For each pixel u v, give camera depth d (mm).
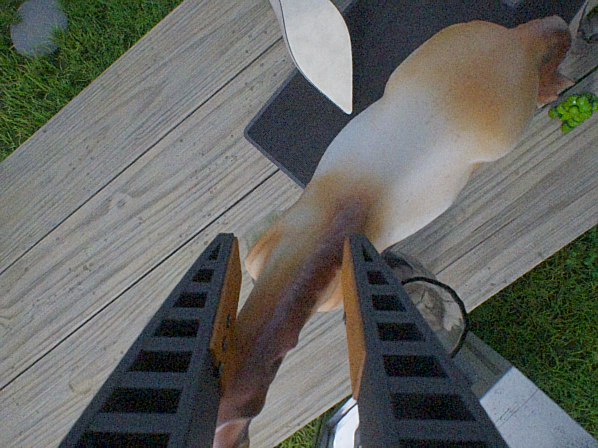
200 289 94
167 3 1421
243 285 531
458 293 479
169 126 567
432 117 128
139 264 562
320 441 949
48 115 1460
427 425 68
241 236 536
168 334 90
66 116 601
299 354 511
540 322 1141
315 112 523
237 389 99
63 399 572
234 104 550
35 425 578
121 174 577
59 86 1449
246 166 541
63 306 581
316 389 504
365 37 516
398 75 135
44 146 605
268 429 513
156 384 74
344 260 113
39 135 608
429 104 128
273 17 547
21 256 607
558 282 1138
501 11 486
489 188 480
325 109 520
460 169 132
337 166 140
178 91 567
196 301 96
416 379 75
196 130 558
